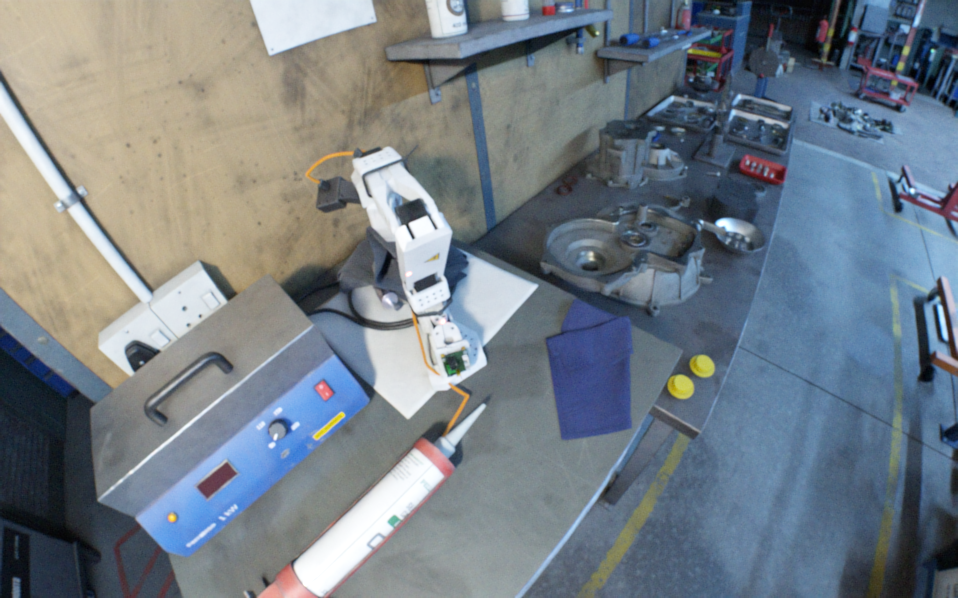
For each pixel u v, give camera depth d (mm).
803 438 1121
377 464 425
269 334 408
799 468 1048
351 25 539
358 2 526
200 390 359
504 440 427
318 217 667
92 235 374
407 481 358
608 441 401
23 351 1517
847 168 2451
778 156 1198
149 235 452
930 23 4227
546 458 401
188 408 343
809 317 1508
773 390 1302
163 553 1148
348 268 673
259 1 421
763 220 931
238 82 461
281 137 550
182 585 318
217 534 368
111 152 371
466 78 775
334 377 443
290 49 493
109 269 422
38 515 1082
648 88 1563
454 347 444
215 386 361
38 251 336
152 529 308
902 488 844
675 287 754
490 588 308
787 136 1303
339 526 330
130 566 1094
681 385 608
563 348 501
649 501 1128
